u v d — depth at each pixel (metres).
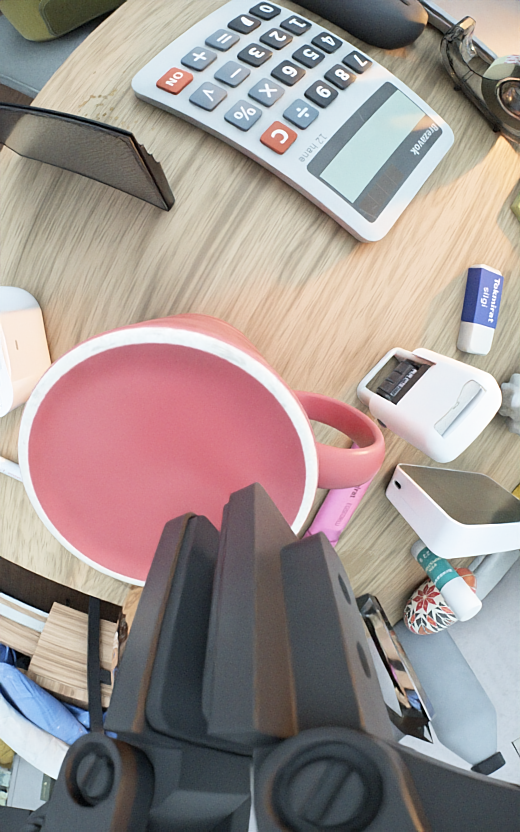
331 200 0.122
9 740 0.177
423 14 0.057
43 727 0.228
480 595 0.276
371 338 0.165
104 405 0.064
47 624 0.388
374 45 0.089
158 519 0.077
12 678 0.247
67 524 0.073
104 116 0.097
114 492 0.072
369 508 0.214
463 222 0.143
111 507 0.074
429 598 0.237
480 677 0.259
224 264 0.139
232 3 0.064
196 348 0.060
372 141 0.110
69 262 0.125
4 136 0.066
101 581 0.207
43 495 0.068
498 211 0.141
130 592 0.164
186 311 0.145
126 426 0.066
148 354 0.060
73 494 0.071
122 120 0.100
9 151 0.091
